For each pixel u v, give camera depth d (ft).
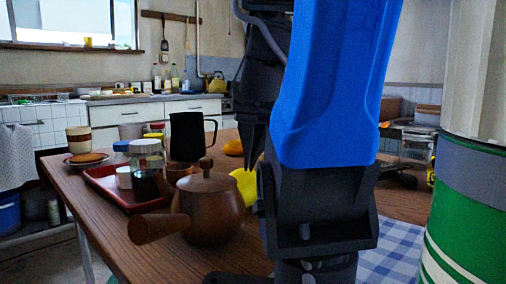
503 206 0.221
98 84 7.149
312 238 0.675
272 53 1.151
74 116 5.198
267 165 0.676
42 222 5.556
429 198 1.546
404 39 6.648
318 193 0.620
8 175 4.336
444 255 0.284
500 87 0.222
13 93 5.877
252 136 1.270
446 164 0.289
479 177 0.241
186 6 8.577
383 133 5.147
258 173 0.734
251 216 1.370
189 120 2.251
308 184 0.617
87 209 1.397
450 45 0.288
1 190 4.303
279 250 0.607
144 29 7.780
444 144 0.296
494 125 0.229
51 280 4.040
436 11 6.037
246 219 1.339
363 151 0.572
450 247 0.278
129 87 7.558
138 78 7.907
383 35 0.452
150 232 0.825
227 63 10.062
